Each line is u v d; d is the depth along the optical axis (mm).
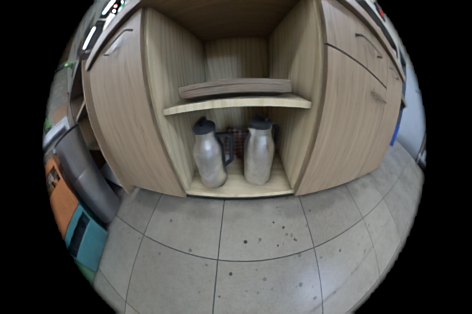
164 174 356
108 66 142
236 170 522
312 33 156
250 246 331
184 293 155
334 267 148
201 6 189
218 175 414
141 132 270
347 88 172
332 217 335
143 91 208
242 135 781
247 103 266
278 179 453
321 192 468
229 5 206
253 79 238
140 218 384
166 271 213
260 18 293
